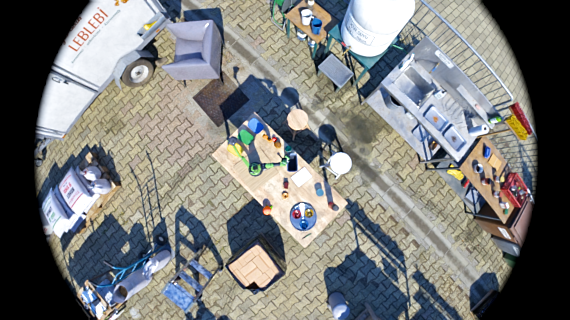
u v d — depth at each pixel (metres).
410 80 2.851
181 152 3.446
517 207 2.593
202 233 3.358
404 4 2.020
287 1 3.047
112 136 3.471
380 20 2.098
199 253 3.247
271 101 3.494
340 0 3.618
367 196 3.386
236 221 3.370
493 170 2.606
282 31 3.579
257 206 3.383
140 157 3.443
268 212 2.517
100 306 2.538
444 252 3.321
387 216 3.363
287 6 3.153
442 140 2.576
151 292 3.291
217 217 3.375
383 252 3.328
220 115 3.482
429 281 3.285
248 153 2.665
